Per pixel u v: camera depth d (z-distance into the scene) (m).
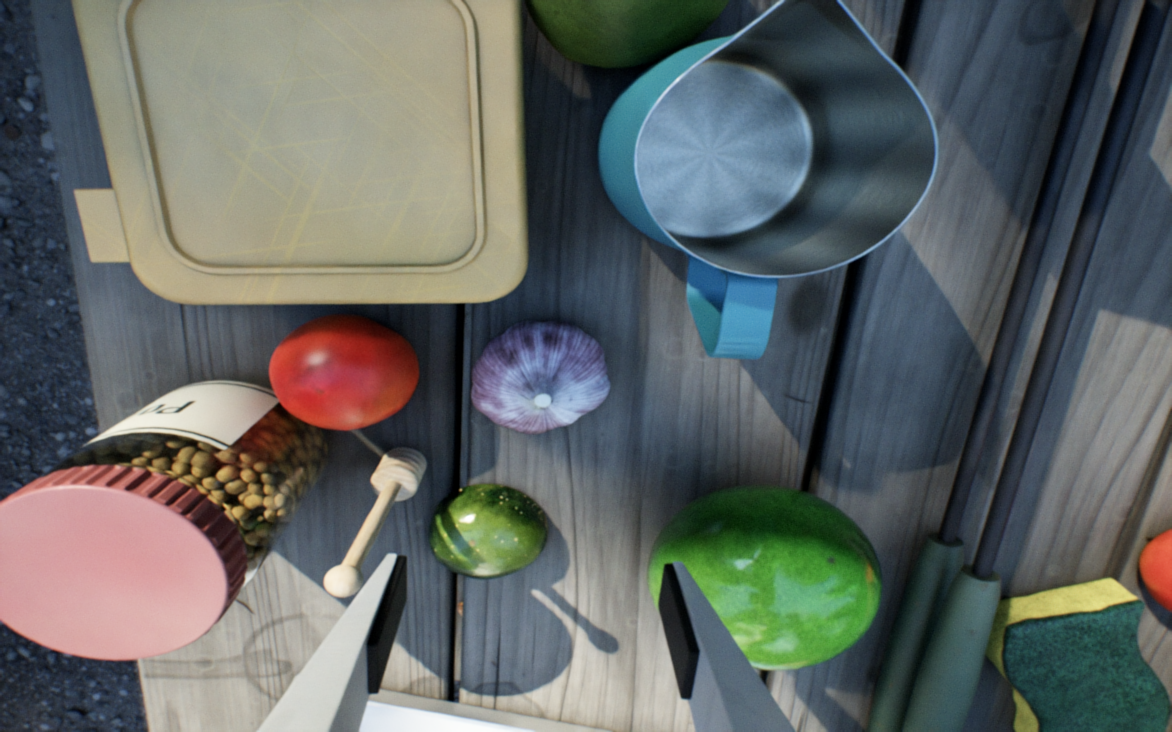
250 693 0.407
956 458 0.366
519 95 0.252
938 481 0.371
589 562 0.382
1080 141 0.313
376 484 0.333
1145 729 0.399
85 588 0.238
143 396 0.343
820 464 0.368
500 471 0.362
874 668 0.413
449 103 0.251
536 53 0.295
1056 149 0.301
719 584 0.285
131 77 0.244
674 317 0.336
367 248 0.268
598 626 0.397
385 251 0.269
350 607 0.147
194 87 0.247
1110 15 0.282
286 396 0.296
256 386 0.324
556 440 0.357
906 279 0.333
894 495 0.373
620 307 0.334
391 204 0.263
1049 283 0.335
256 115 0.251
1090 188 0.280
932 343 0.344
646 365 0.344
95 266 0.321
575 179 0.313
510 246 0.269
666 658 0.406
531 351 0.303
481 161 0.257
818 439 0.371
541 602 0.390
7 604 0.239
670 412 0.353
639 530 0.376
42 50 0.290
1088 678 0.385
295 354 0.291
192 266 0.267
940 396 0.354
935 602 0.369
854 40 0.203
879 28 0.295
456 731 0.402
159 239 0.265
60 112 0.298
